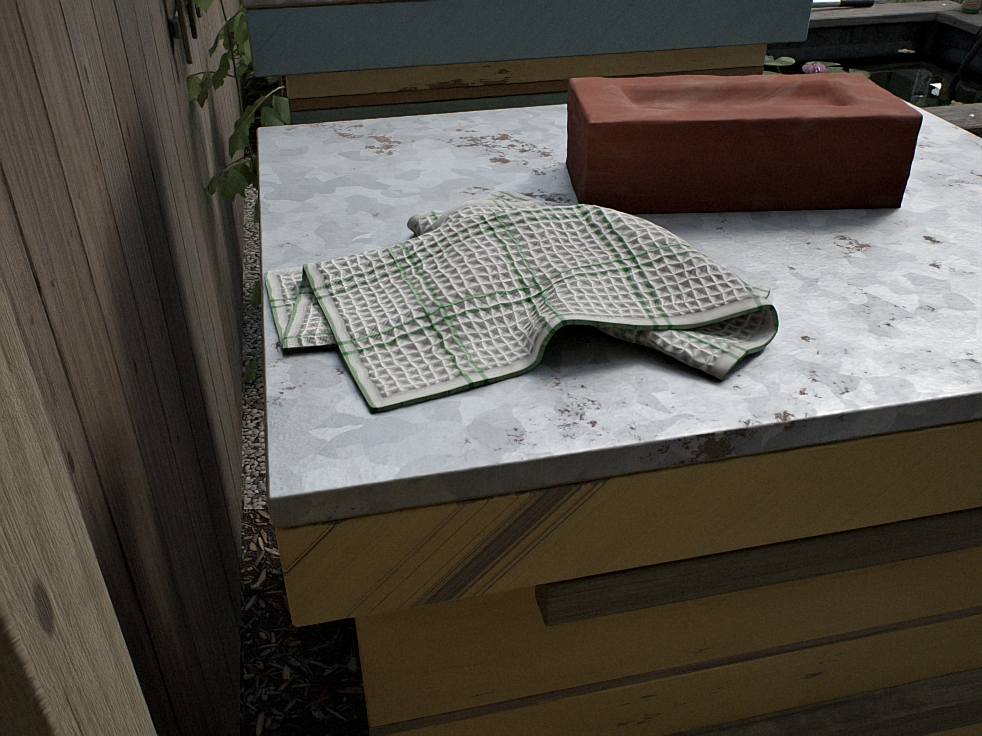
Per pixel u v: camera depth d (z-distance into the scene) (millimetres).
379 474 369
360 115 895
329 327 456
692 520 421
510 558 408
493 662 488
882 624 552
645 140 561
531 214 503
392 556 391
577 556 417
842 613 536
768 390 418
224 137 2386
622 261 473
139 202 1006
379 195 618
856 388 419
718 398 413
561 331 464
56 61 717
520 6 845
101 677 236
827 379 426
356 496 367
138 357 890
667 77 634
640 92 617
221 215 2002
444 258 484
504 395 416
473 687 496
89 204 767
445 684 489
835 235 559
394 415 404
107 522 692
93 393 700
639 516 412
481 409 407
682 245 475
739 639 527
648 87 619
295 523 367
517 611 470
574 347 451
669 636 511
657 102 615
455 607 458
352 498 367
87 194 764
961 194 613
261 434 1885
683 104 613
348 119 894
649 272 466
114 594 685
